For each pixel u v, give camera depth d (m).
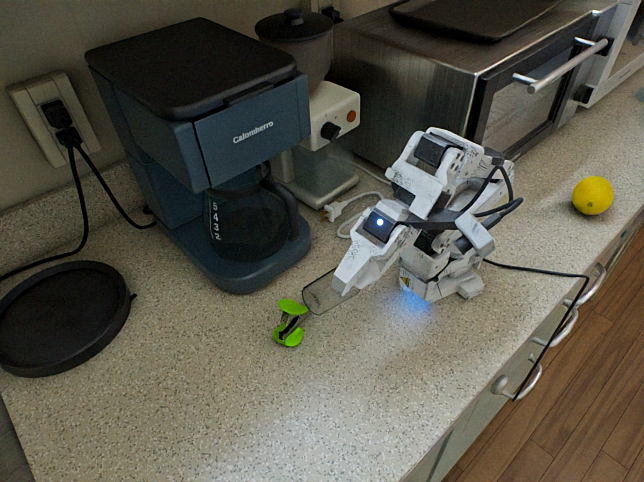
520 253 0.649
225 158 0.466
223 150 0.459
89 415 0.498
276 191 0.535
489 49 0.606
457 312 0.579
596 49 0.639
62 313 0.583
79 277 0.628
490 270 0.628
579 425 1.356
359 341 0.553
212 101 0.422
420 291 0.549
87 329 0.563
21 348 0.546
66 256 0.677
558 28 0.652
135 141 0.538
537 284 0.607
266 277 0.610
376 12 0.732
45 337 0.556
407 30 0.668
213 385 0.518
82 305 0.591
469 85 0.568
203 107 0.418
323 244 0.679
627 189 0.745
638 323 1.608
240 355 0.545
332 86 0.676
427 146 0.406
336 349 0.546
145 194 0.654
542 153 0.829
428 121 0.650
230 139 0.458
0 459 0.464
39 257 0.682
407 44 0.629
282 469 0.449
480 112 0.581
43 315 0.581
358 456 0.455
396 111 0.688
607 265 1.015
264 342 0.558
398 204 0.420
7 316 0.583
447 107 0.611
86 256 0.680
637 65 1.007
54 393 0.518
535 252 0.650
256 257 0.611
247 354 0.546
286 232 0.644
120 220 0.738
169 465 0.456
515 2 0.736
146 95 0.429
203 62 0.479
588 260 0.634
